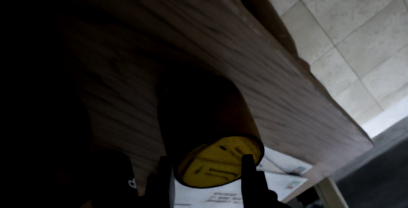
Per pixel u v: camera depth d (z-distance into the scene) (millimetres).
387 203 3708
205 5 266
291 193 618
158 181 208
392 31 1521
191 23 274
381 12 1405
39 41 245
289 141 471
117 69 283
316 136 486
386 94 1921
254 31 302
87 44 258
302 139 479
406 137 2491
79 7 235
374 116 2073
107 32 255
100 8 240
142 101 320
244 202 235
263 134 434
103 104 307
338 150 547
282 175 523
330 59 1519
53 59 258
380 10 1394
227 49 307
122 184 344
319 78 1596
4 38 237
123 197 336
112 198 332
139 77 297
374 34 1494
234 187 498
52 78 270
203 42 292
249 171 225
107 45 264
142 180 420
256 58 327
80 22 243
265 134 436
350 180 2781
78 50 259
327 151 536
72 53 259
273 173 508
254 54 322
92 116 313
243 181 238
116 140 349
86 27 247
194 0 259
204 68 314
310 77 406
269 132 435
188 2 259
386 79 1803
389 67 1727
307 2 1233
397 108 2087
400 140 2496
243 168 236
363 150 581
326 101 426
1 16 227
